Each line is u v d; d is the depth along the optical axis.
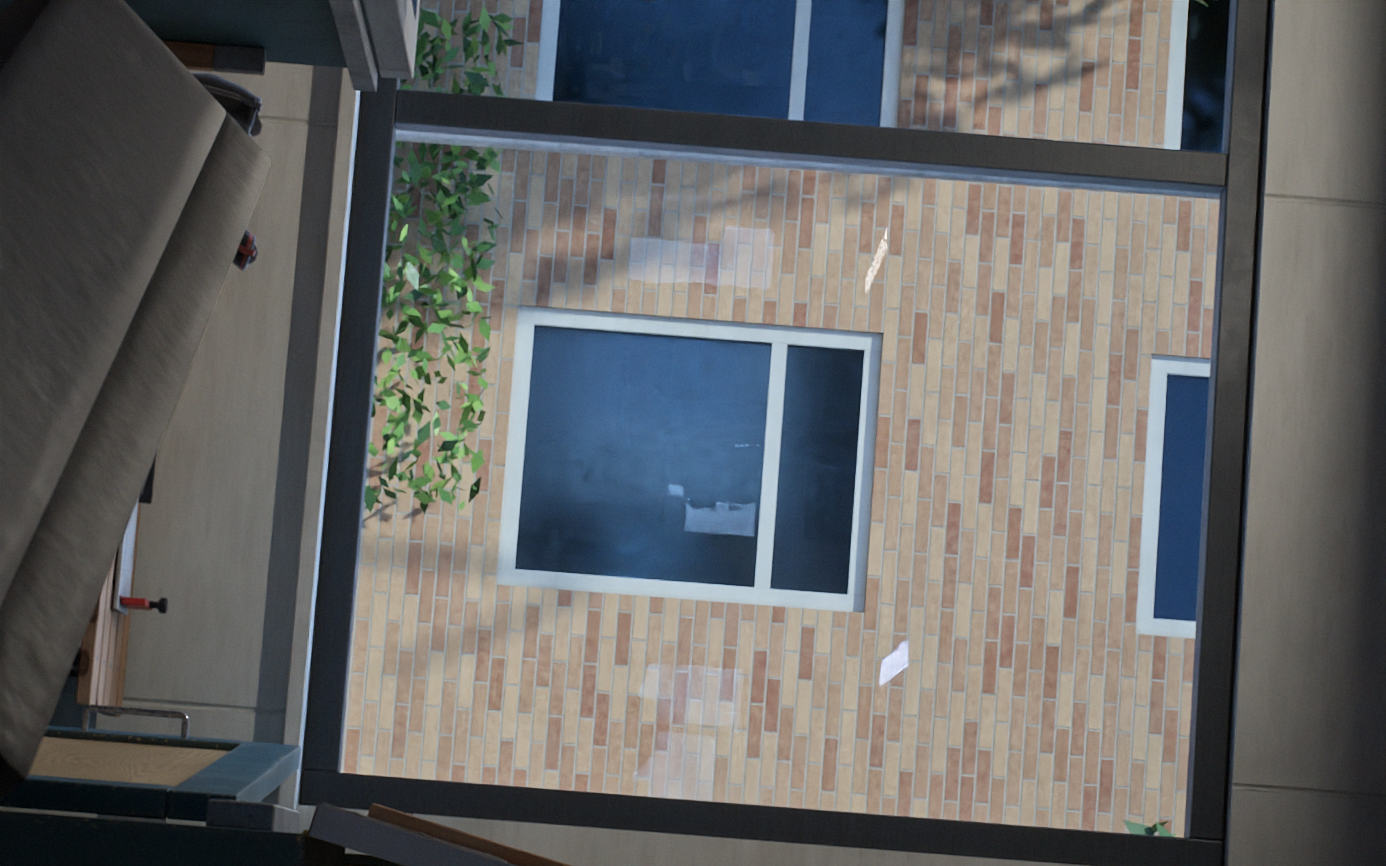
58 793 4.260
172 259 0.077
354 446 6.189
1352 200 6.225
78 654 5.679
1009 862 6.073
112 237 0.075
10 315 0.068
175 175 0.081
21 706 0.058
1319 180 6.228
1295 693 6.115
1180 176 6.268
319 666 6.141
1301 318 6.197
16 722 0.057
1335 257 6.211
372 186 6.247
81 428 0.067
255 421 6.152
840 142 6.268
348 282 6.226
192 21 4.212
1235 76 6.291
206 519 6.130
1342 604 6.135
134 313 0.073
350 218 6.239
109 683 5.868
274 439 6.149
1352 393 6.182
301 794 6.113
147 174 0.079
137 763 4.750
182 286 0.077
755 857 6.069
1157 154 6.272
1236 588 6.177
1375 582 6.141
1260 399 6.178
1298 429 6.172
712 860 6.067
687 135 6.266
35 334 0.068
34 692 0.058
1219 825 6.125
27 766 0.057
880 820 6.119
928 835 6.117
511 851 3.722
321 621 6.151
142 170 0.079
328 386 6.111
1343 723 6.109
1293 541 6.148
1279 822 6.087
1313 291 6.203
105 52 0.082
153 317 0.074
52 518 0.063
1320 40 6.260
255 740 6.083
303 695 6.045
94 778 4.469
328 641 6.146
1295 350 6.190
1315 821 6.088
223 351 6.167
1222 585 6.177
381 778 6.117
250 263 5.906
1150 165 6.270
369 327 6.216
